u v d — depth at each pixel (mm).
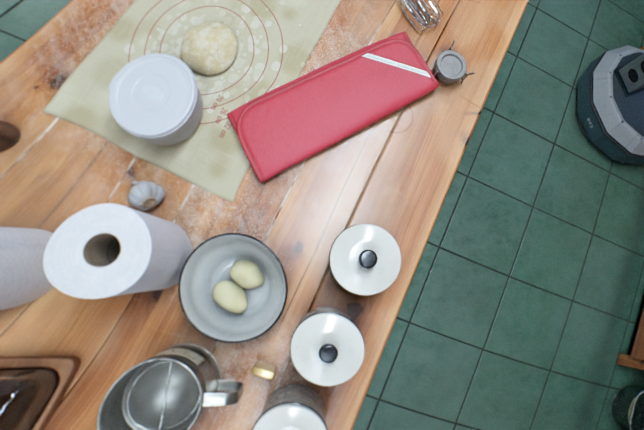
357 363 654
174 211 739
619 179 2235
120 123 648
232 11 887
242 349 717
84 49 744
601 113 2058
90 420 603
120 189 709
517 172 2036
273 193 825
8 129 647
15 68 693
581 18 2448
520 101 2148
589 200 2135
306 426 591
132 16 796
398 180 930
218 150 803
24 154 666
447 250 1815
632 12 2618
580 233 2066
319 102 877
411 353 1634
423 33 1051
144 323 665
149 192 689
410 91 957
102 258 538
